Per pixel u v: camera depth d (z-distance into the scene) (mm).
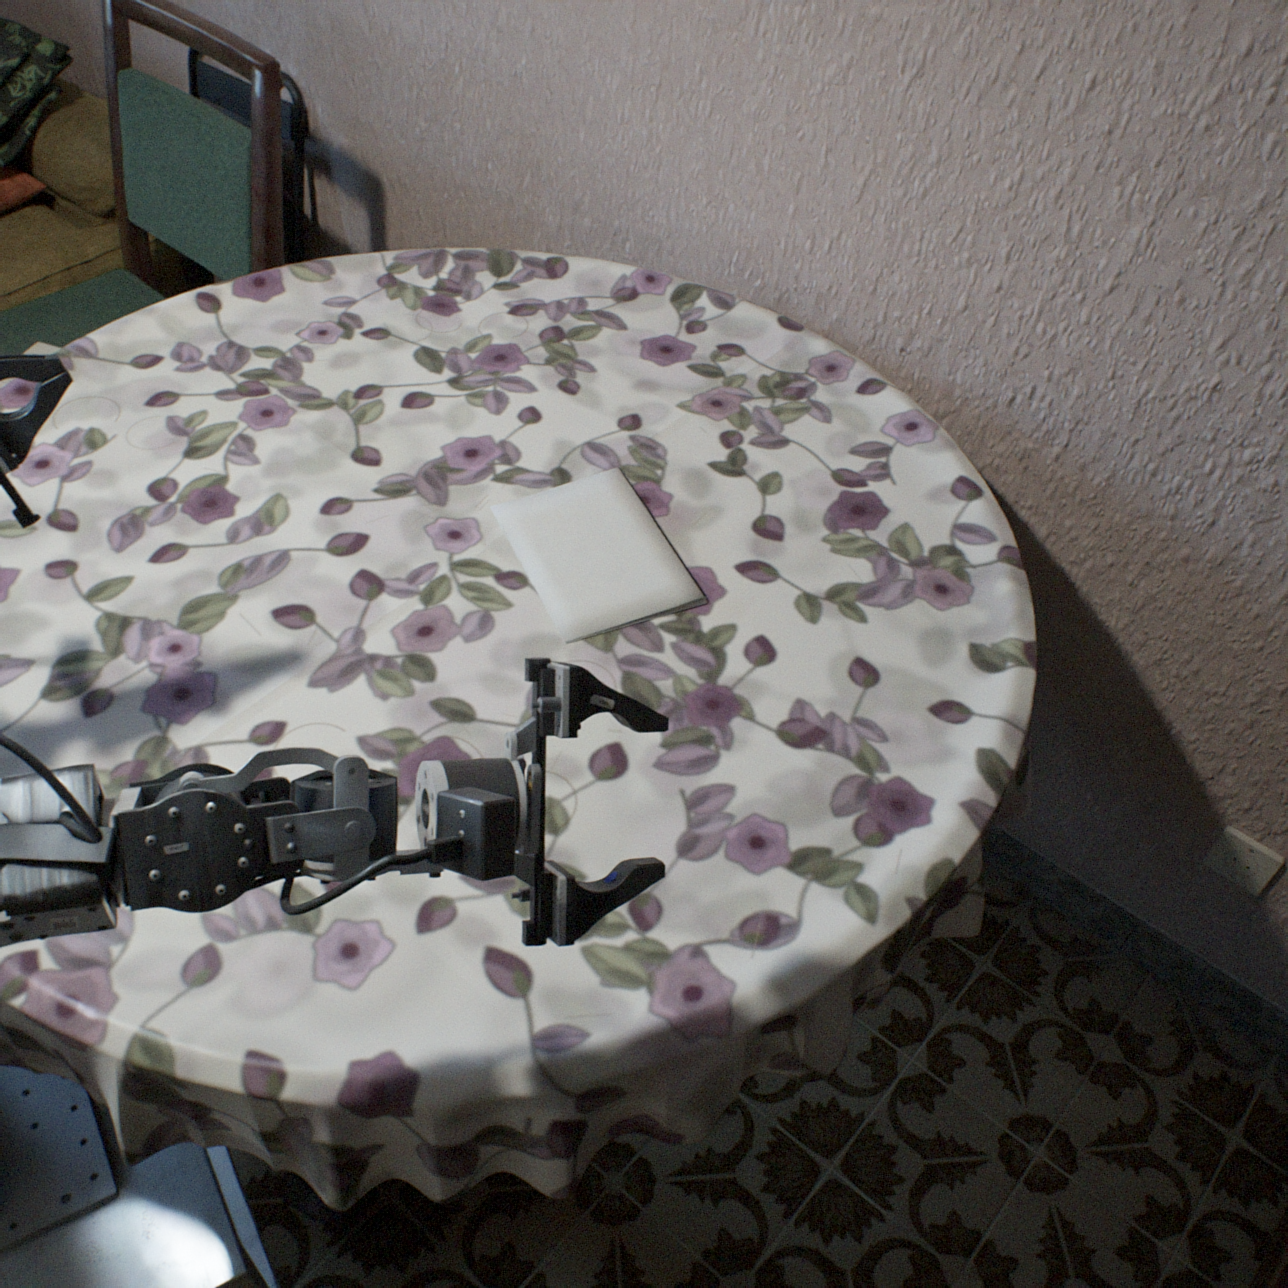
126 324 1421
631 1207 1507
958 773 1044
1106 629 1510
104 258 2118
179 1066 823
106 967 875
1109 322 1285
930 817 1010
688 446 1343
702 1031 865
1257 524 1299
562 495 1261
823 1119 1600
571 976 898
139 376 1371
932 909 980
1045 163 1235
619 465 1312
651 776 1029
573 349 1459
